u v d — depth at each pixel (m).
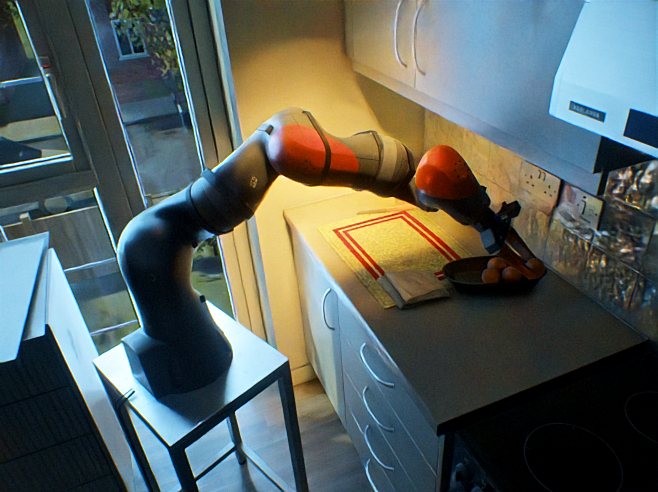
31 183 1.804
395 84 1.528
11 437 1.470
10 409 1.423
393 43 1.439
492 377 1.210
